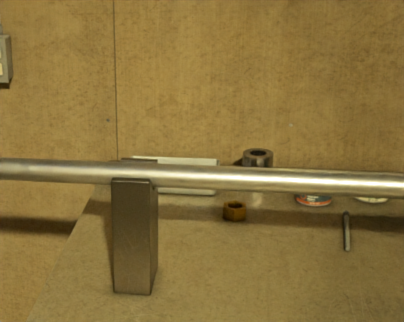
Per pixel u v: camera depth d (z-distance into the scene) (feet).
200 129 5.539
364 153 5.289
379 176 3.502
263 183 3.629
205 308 3.786
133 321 3.719
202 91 5.422
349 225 4.527
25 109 5.852
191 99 5.467
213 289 3.949
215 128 5.505
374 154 5.273
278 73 5.229
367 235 4.395
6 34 5.612
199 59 5.337
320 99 5.223
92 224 4.758
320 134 5.319
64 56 5.596
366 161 5.307
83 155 5.875
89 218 4.843
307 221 4.610
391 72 5.029
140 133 5.676
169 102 5.520
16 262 6.441
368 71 5.066
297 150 5.408
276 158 5.472
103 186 5.313
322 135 5.318
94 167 3.858
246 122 5.426
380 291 3.831
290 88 5.248
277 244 4.362
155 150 5.698
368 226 4.499
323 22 5.019
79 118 5.761
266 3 5.068
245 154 5.095
